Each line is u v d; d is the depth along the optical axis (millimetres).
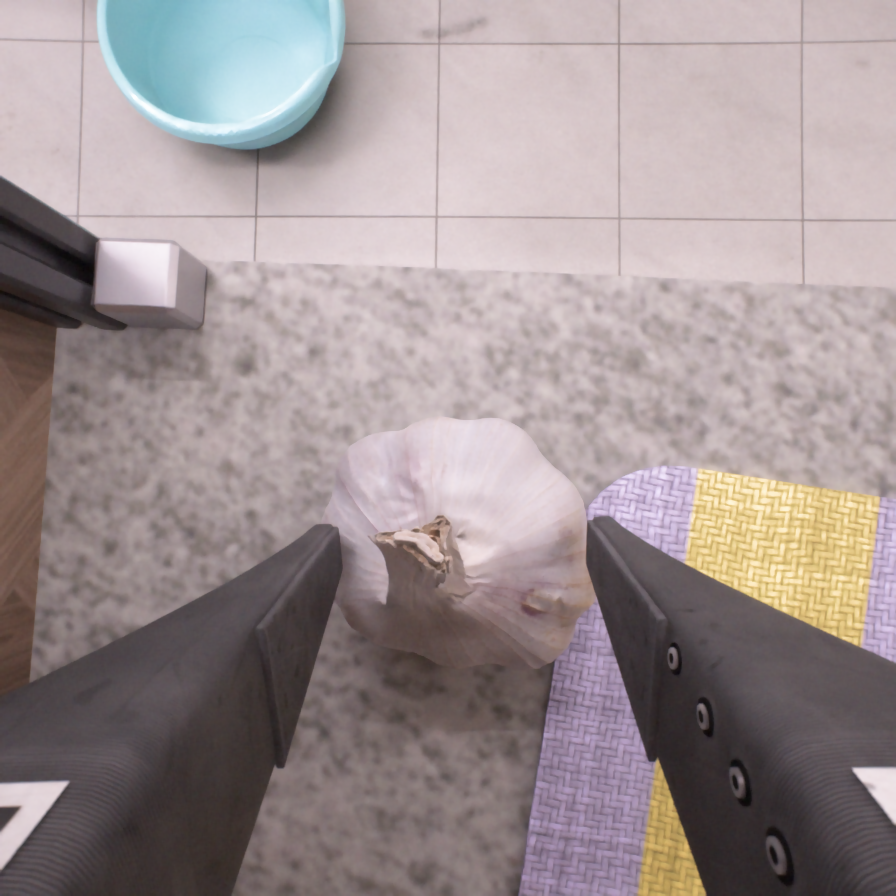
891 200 976
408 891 150
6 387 142
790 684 54
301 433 156
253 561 155
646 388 155
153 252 140
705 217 980
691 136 986
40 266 124
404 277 157
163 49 971
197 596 154
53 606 155
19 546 148
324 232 989
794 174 981
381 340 156
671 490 152
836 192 978
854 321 155
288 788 152
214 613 73
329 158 994
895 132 981
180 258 142
